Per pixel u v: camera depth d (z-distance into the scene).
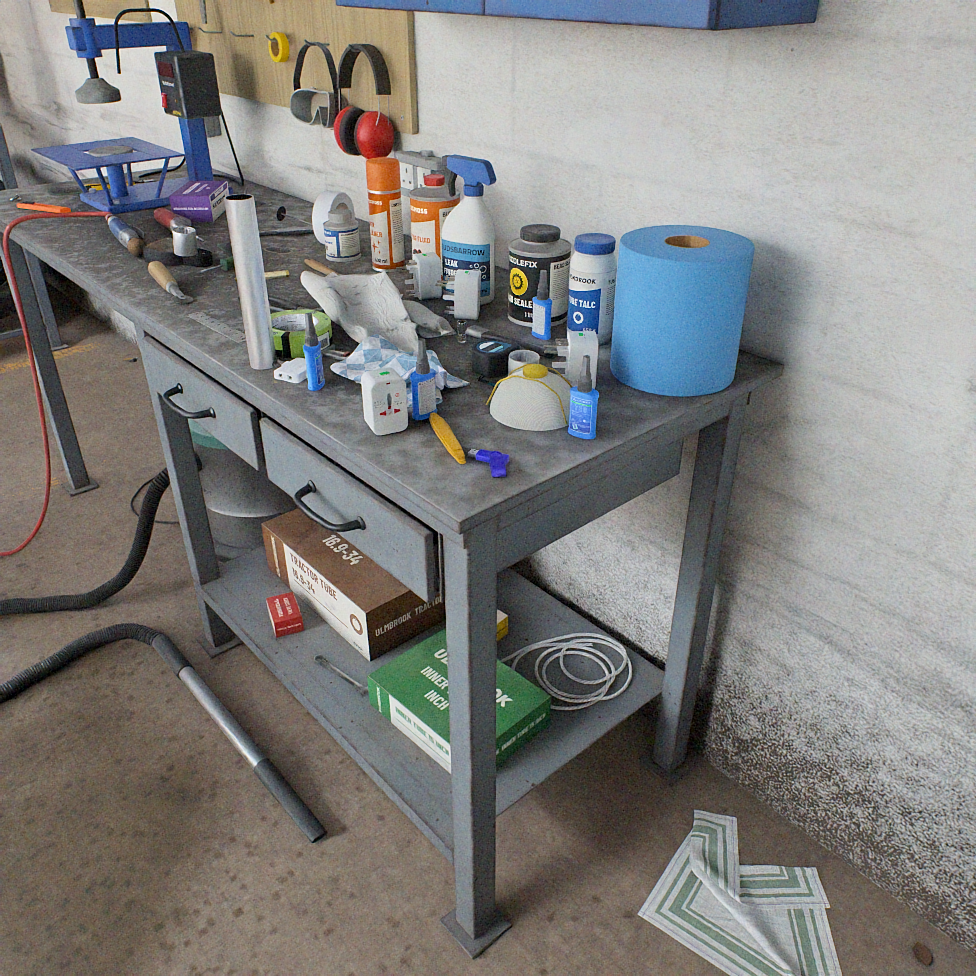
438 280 1.472
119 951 1.448
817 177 1.178
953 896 1.429
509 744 1.531
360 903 1.521
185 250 1.695
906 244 1.120
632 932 1.476
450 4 1.267
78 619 2.176
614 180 1.443
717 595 1.599
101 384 3.377
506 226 1.683
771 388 1.353
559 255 1.393
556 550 1.929
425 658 1.659
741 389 1.255
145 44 2.050
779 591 1.484
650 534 1.679
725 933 1.473
